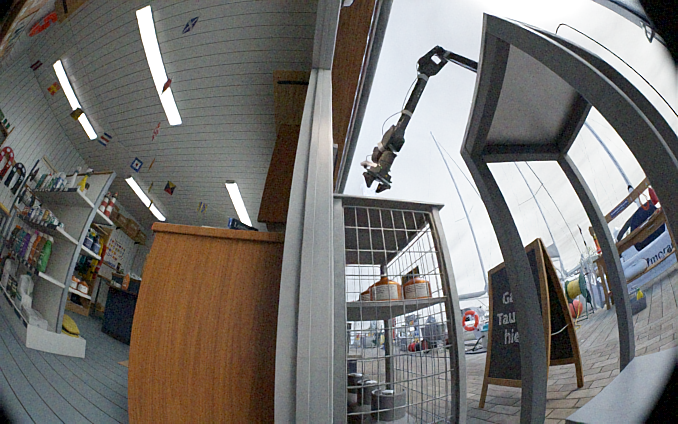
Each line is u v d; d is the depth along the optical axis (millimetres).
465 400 402
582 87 90
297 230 579
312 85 1059
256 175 2990
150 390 318
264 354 446
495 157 449
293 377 383
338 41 1562
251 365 425
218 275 537
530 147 424
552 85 258
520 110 348
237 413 348
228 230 603
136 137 2149
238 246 591
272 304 518
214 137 2357
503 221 350
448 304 589
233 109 2048
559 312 575
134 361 349
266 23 1298
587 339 702
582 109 244
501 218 354
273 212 966
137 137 2153
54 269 647
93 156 2239
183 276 517
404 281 1010
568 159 364
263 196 1007
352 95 1997
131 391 294
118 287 1844
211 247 577
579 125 281
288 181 1072
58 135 1469
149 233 4497
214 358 417
